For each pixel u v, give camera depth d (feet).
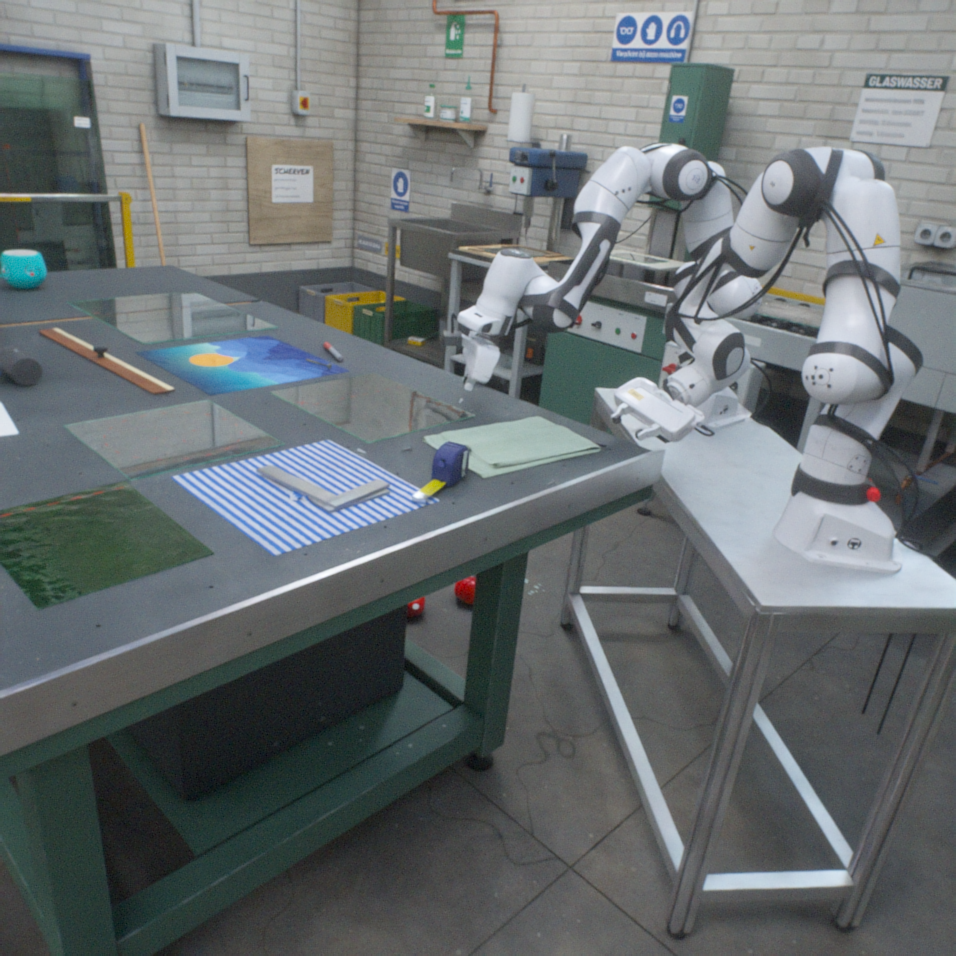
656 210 11.789
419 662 6.796
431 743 5.910
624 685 7.672
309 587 3.607
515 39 13.903
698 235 6.074
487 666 6.026
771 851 6.016
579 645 8.202
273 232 16.803
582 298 5.704
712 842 4.929
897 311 8.240
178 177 15.115
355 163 17.661
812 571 4.589
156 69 14.130
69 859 3.900
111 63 13.659
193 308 8.094
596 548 10.132
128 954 4.421
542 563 9.670
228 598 3.508
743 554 4.706
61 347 6.589
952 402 8.076
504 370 13.562
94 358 6.334
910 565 4.760
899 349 4.417
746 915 5.499
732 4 11.193
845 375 4.190
